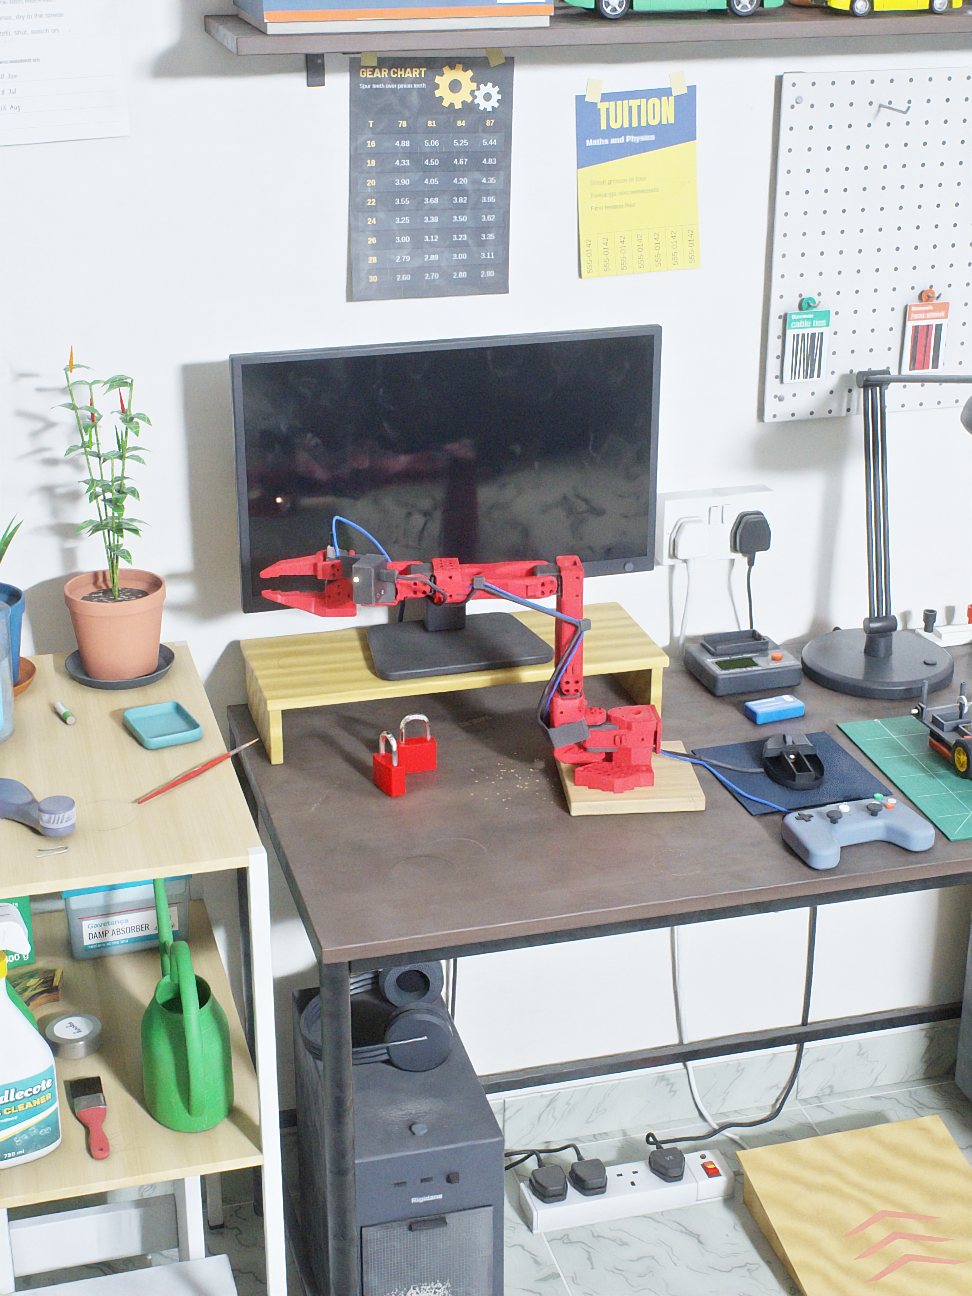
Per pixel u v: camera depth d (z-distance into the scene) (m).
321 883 2.083
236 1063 2.207
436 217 2.359
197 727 2.170
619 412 2.372
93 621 2.255
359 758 2.352
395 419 2.295
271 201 2.304
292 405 2.254
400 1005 2.493
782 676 2.522
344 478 2.304
